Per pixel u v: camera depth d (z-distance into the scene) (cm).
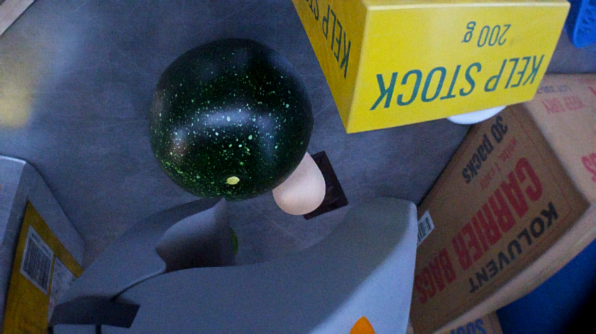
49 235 39.2
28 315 29.1
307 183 28.7
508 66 12.9
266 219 48.6
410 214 11.5
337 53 14.6
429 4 11.0
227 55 24.6
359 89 12.8
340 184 45.1
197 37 30.5
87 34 29.5
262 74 23.4
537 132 29.1
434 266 44.8
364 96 13.1
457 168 43.2
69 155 38.2
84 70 31.6
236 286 8.3
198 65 24.5
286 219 49.1
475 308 34.5
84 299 8.0
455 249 40.7
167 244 11.9
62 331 6.6
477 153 39.4
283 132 22.9
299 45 31.8
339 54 14.4
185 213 14.1
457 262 39.6
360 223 10.9
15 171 36.7
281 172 24.2
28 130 35.6
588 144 26.2
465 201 40.4
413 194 49.3
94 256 53.8
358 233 10.1
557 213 24.5
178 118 22.9
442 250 43.6
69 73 31.7
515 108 32.8
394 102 13.4
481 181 37.8
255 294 7.9
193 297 8.0
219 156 22.3
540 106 31.1
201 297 8.0
